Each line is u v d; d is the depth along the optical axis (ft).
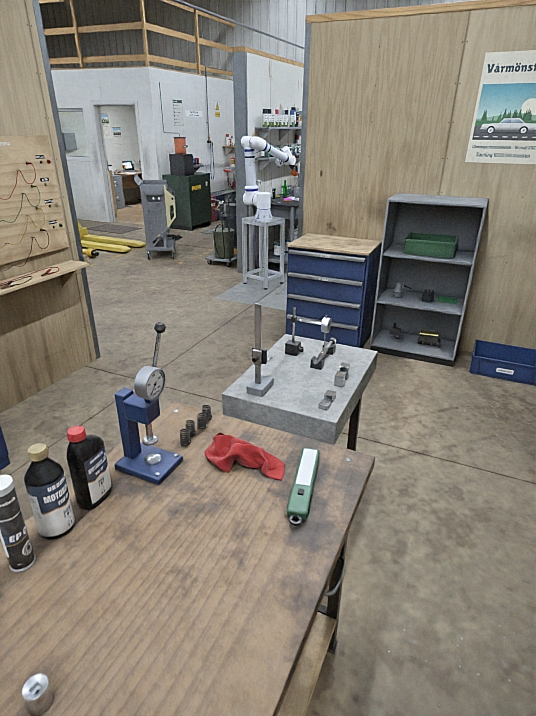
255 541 3.756
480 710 5.374
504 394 11.609
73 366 12.396
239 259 20.597
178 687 2.793
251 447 4.509
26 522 3.921
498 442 9.854
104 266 21.541
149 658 2.940
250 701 2.729
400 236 13.226
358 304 12.858
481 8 10.576
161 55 35.876
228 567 3.536
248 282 19.592
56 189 10.775
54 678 2.836
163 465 4.466
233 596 3.322
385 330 14.427
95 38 37.516
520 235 12.034
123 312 16.374
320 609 5.763
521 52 10.599
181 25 34.367
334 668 5.753
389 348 13.350
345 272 12.646
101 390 11.612
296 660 2.994
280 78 19.990
